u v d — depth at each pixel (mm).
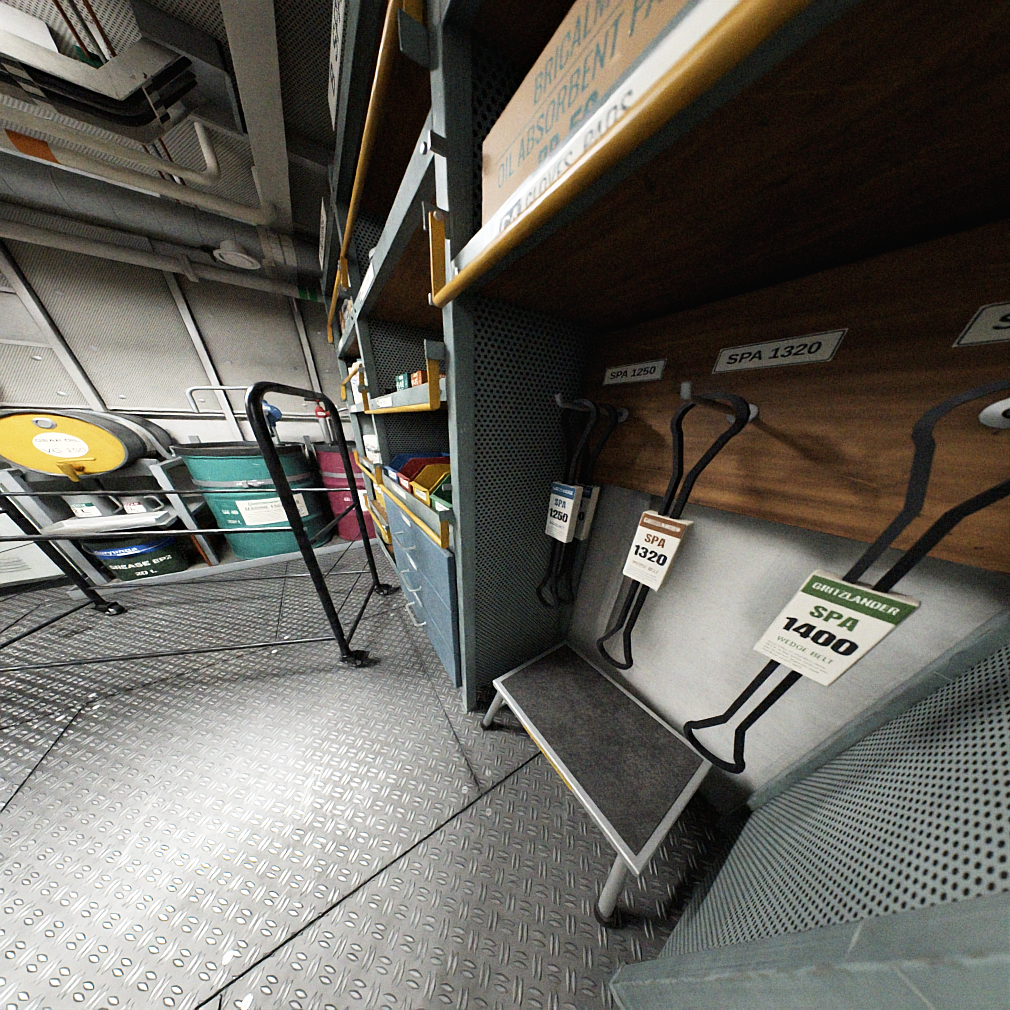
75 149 949
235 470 1504
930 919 152
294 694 943
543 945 501
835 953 183
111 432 1266
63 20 636
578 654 833
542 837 632
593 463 496
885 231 240
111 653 1085
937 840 205
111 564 1440
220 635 1188
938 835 207
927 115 152
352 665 1032
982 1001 128
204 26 640
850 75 136
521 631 877
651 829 474
